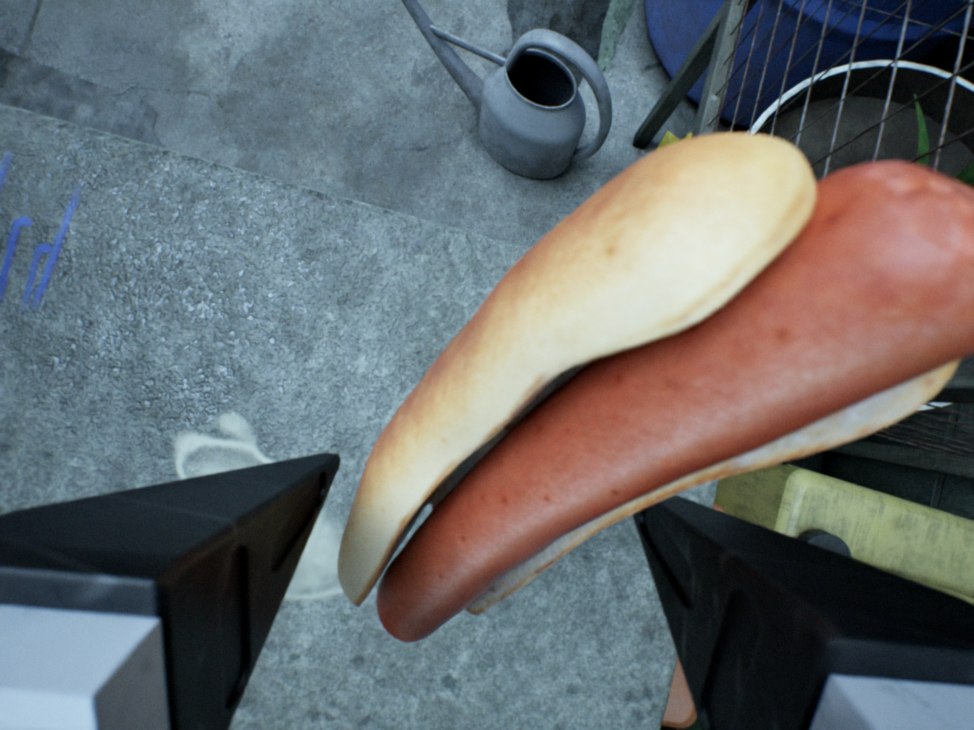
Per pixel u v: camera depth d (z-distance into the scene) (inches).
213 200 8.12
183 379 7.96
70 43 37.45
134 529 2.06
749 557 2.52
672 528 3.20
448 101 38.26
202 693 2.08
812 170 25.38
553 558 3.71
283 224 8.14
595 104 38.65
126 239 8.04
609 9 38.98
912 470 30.50
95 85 37.29
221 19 37.94
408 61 38.30
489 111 32.93
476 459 4.27
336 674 7.82
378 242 8.18
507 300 2.06
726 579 2.53
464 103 38.29
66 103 37.15
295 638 7.83
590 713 7.93
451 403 2.42
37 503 7.79
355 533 3.51
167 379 7.95
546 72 33.37
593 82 27.45
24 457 7.82
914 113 25.72
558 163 35.68
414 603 3.80
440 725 7.84
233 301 8.05
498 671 7.91
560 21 38.81
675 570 3.16
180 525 2.16
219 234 8.09
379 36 38.31
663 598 3.23
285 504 2.87
